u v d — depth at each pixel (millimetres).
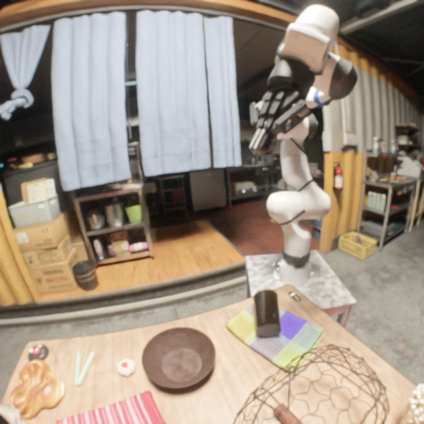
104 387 318
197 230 2619
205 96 1452
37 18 737
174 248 2153
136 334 495
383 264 1789
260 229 3161
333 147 1865
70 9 811
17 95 866
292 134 720
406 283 1408
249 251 2506
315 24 236
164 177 3710
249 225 3366
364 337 1035
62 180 1217
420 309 1073
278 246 2558
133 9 1037
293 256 760
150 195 4290
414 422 129
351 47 1657
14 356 854
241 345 455
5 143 2211
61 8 764
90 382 323
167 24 1144
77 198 1519
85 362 376
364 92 1958
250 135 4760
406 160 2287
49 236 1237
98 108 1180
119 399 296
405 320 1038
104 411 254
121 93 1218
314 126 685
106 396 297
